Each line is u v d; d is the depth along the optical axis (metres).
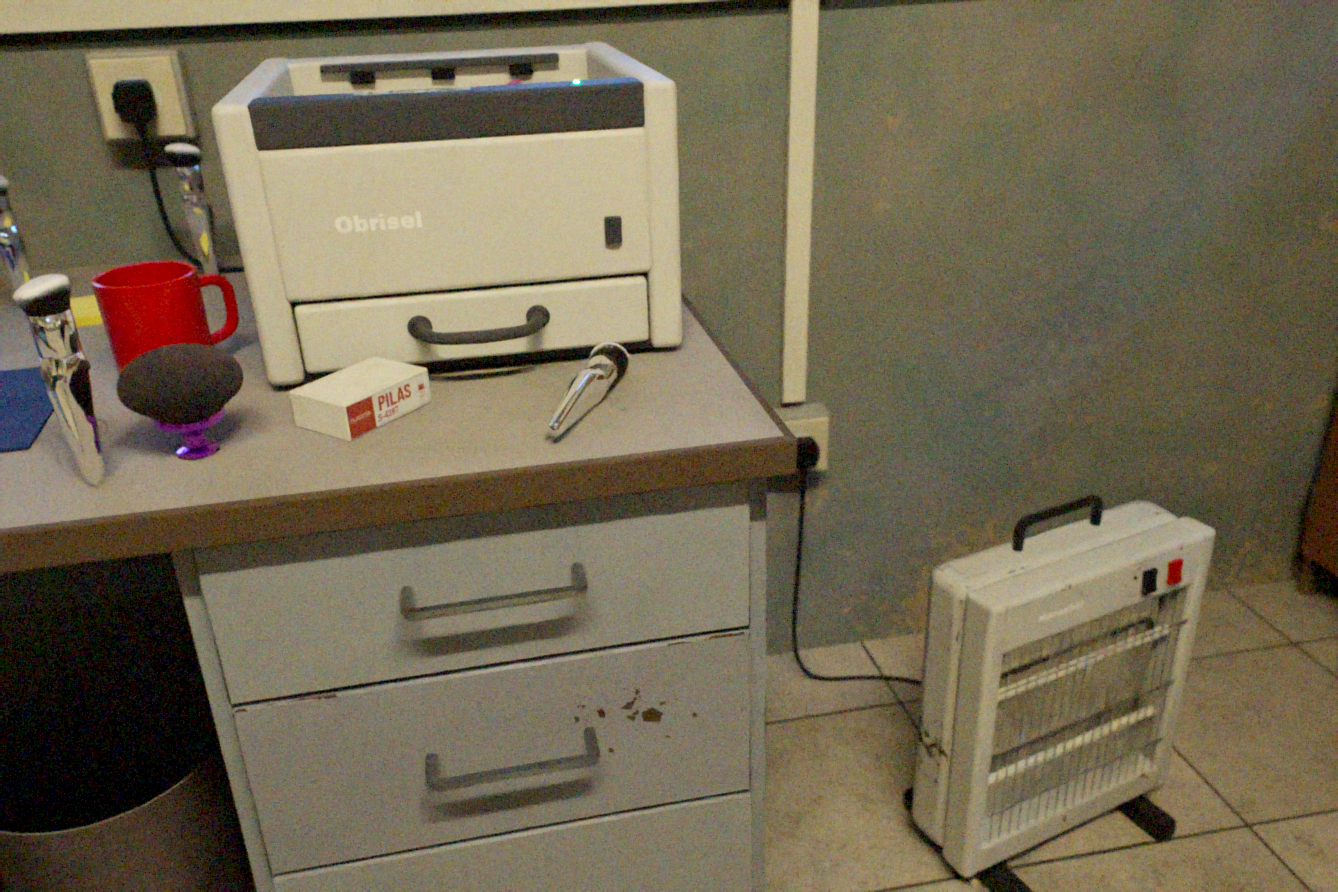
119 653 1.573
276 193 0.867
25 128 1.272
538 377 0.951
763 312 1.540
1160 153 1.555
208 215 1.214
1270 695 1.674
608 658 0.896
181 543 0.757
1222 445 1.792
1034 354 1.654
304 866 0.924
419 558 0.823
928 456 1.695
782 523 1.696
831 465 1.668
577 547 0.846
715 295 1.515
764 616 0.930
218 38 1.270
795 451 0.820
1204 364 1.719
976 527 1.770
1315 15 1.513
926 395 1.648
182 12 1.236
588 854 0.980
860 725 1.640
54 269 1.323
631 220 0.929
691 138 1.418
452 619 0.851
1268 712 1.639
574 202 0.913
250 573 0.802
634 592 0.873
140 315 0.915
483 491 0.784
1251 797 1.487
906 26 1.412
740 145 1.435
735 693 0.936
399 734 0.887
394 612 0.839
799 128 1.422
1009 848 1.353
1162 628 1.327
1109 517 1.333
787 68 1.402
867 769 1.556
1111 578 1.240
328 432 0.852
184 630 1.577
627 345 0.986
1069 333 1.650
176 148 1.174
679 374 0.945
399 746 0.892
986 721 1.235
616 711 0.920
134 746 1.362
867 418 1.645
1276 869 1.377
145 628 1.564
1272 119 1.566
